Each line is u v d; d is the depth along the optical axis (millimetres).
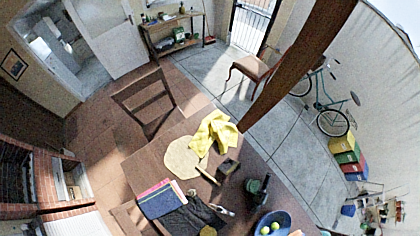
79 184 896
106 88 1782
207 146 591
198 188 506
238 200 473
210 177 519
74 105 1480
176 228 395
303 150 1281
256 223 400
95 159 1168
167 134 636
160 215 416
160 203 447
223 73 1913
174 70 1939
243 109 1584
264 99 620
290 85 421
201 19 2052
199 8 1771
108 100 1644
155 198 457
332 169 1071
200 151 585
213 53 2210
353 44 444
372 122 499
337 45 662
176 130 649
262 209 438
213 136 619
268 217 405
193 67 1976
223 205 463
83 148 1217
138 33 1455
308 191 986
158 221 408
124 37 1360
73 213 449
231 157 582
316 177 1063
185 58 2112
